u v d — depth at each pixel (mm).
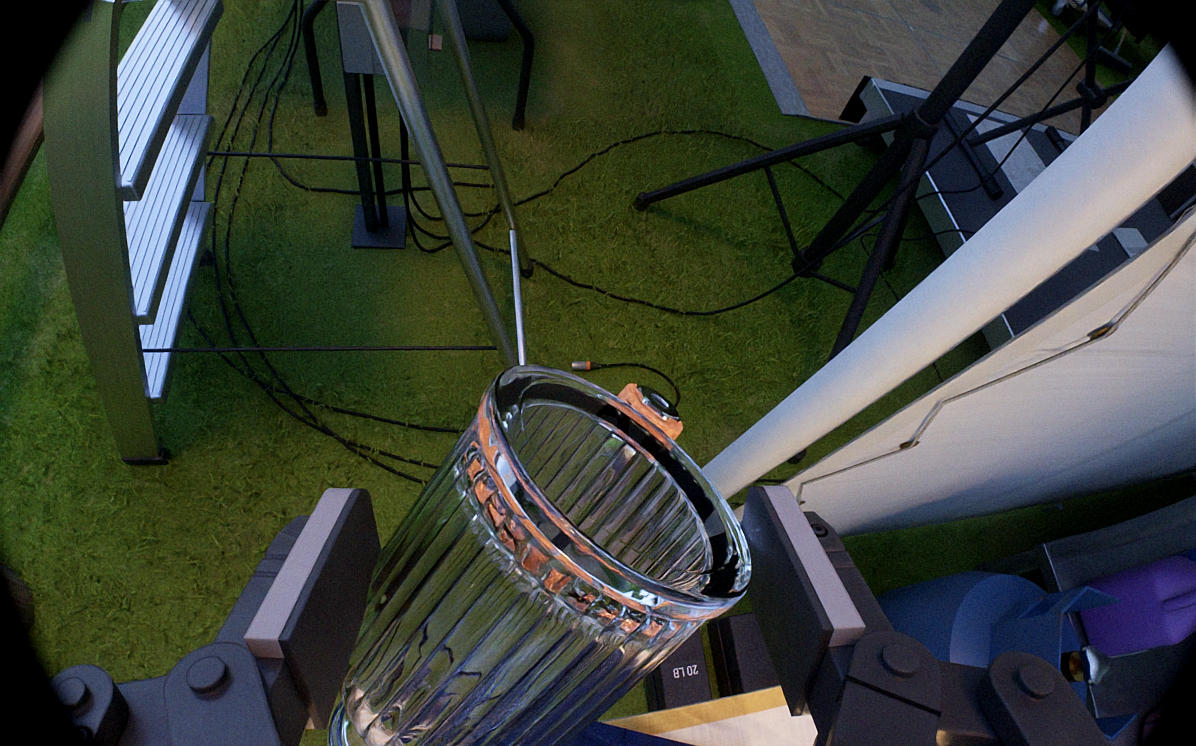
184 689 62
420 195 1259
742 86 1813
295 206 1162
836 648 80
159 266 618
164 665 733
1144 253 251
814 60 2019
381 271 1141
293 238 1124
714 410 1171
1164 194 1930
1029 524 1260
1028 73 672
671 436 147
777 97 1831
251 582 85
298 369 1000
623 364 1170
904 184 937
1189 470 1433
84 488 807
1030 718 63
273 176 1178
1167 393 544
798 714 88
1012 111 2342
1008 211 306
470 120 1415
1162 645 778
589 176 1424
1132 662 918
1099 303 295
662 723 204
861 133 982
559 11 1765
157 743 59
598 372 1158
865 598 89
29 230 950
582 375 1145
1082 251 287
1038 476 844
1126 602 844
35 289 916
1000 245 310
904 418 436
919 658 73
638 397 148
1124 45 4061
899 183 945
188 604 781
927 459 584
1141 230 1773
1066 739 60
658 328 1249
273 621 74
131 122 472
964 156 1603
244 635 76
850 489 656
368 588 105
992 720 67
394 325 1091
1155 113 218
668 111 1640
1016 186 1610
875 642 75
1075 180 263
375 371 1037
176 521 829
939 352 384
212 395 937
